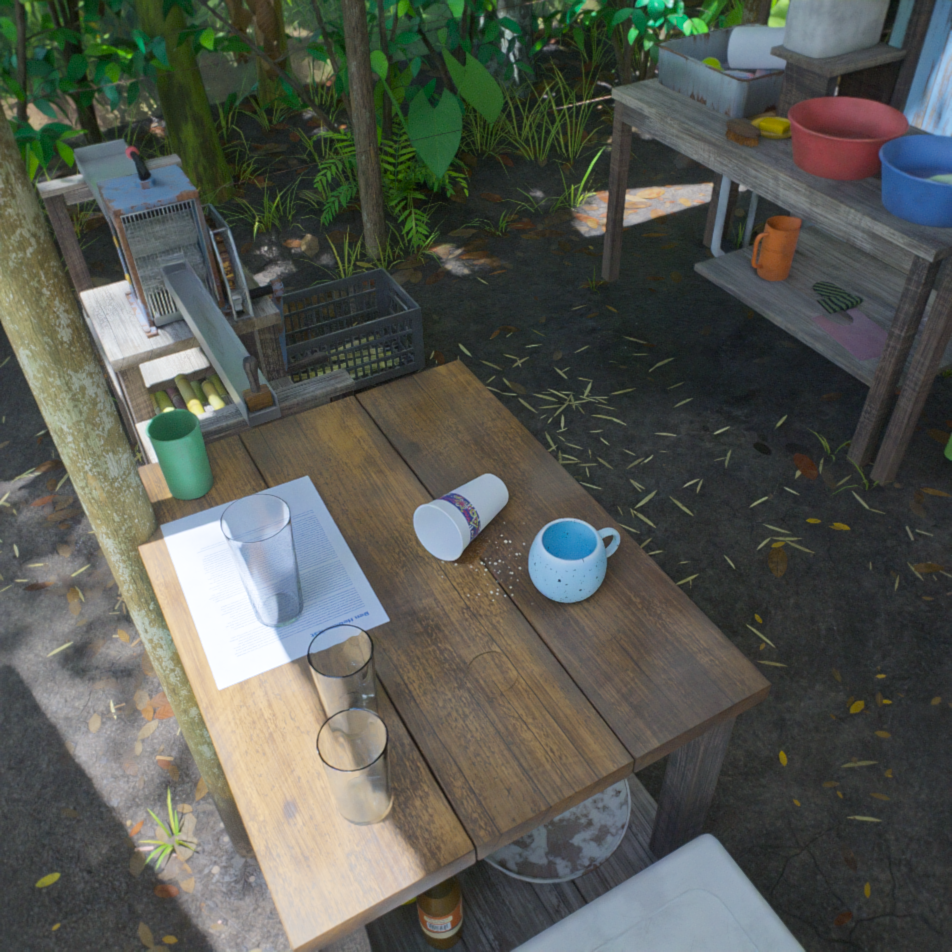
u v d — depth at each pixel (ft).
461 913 3.902
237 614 3.606
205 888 5.741
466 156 13.517
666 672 3.359
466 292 11.096
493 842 2.917
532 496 4.081
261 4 11.261
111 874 5.832
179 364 7.506
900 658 6.933
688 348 10.091
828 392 9.434
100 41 13.090
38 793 6.265
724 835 5.929
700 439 8.919
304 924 2.717
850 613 7.268
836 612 7.278
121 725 6.654
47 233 3.048
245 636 3.523
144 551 3.883
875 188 7.798
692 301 10.820
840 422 9.064
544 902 4.154
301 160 13.351
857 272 9.506
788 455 8.711
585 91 14.954
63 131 9.948
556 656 3.431
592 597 3.635
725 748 3.624
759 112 9.077
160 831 6.032
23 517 8.319
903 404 7.803
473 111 14.450
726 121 8.644
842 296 9.105
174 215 5.994
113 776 6.348
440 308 10.835
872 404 8.112
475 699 3.291
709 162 8.885
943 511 8.099
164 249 6.077
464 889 4.207
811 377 9.635
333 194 12.150
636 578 3.704
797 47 8.557
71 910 5.668
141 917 5.626
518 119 14.320
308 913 2.741
